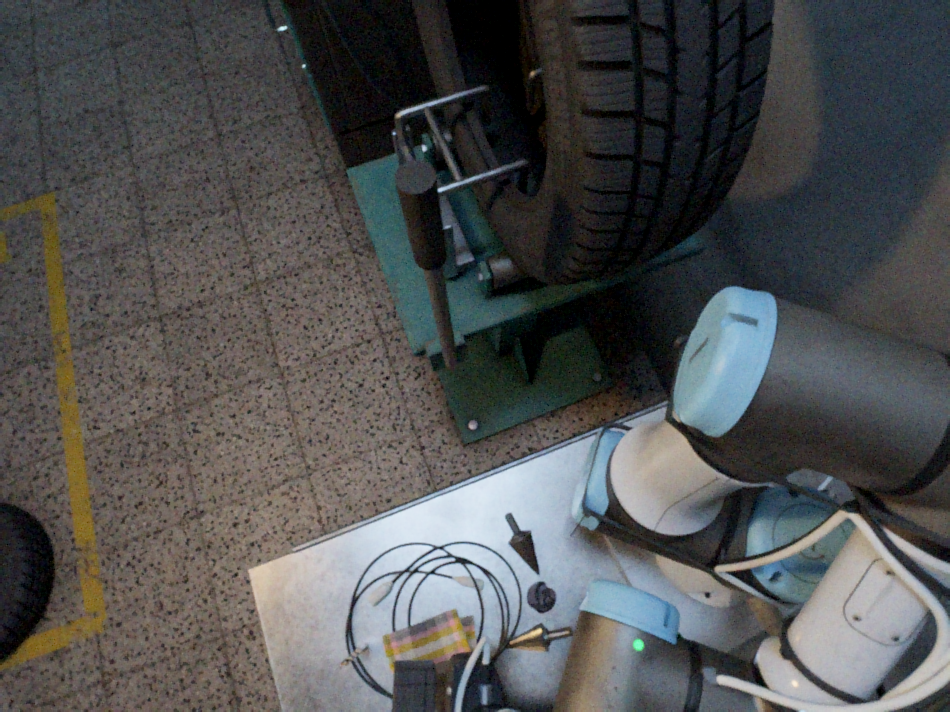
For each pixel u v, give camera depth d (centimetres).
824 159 70.6
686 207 49.1
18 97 191.2
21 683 125.3
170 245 167.1
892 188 62.7
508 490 64.9
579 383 147.0
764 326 23.8
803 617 30.4
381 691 57.3
